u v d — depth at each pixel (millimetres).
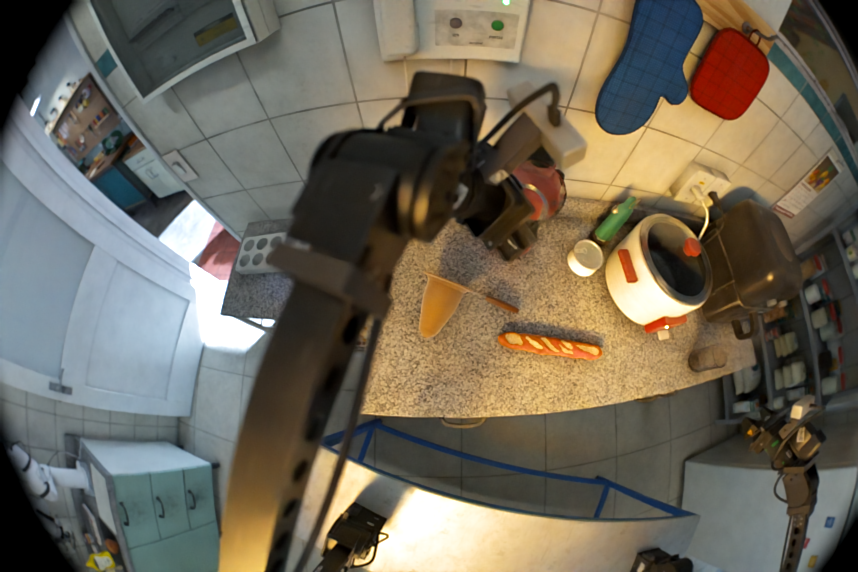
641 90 297
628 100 321
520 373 547
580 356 538
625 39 260
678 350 554
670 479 1048
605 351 562
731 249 459
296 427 95
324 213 114
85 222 460
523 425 1259
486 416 513
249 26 186
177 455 869
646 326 540
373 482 535
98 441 437
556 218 708
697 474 909
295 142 484
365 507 506
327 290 115
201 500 785
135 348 819
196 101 318
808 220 478
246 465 88
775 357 822
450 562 445
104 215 583
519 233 291
